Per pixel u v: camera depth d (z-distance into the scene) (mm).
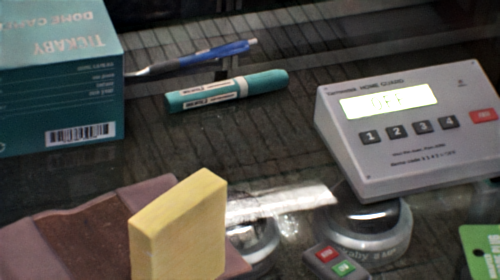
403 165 1183
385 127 1210
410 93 1242
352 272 1101
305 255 1114
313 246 1125
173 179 1192
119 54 1171
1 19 1200
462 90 1253
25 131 1193
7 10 1212
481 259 1137
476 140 1213
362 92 1236
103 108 1204
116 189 1171
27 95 1168
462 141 1210
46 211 1138
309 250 1118
